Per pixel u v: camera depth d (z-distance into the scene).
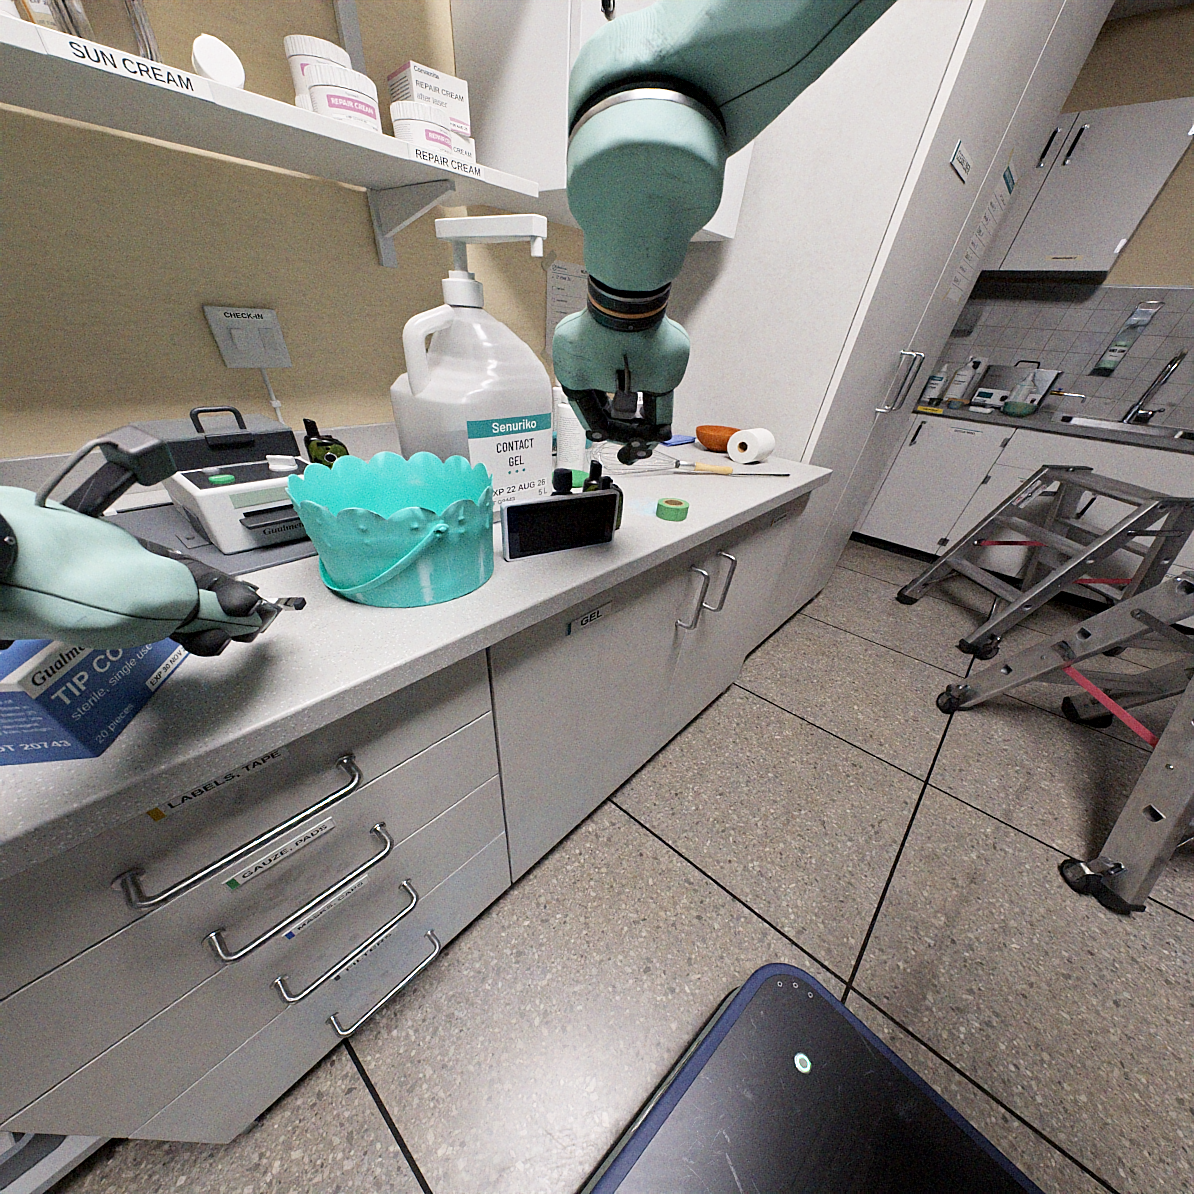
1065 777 1.361
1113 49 1.846
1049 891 1.069
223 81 0.435
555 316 1.025
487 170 0.592
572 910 0.967
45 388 0.563
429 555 0.421
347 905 0.546
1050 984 0.912
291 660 0.379
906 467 2.435
